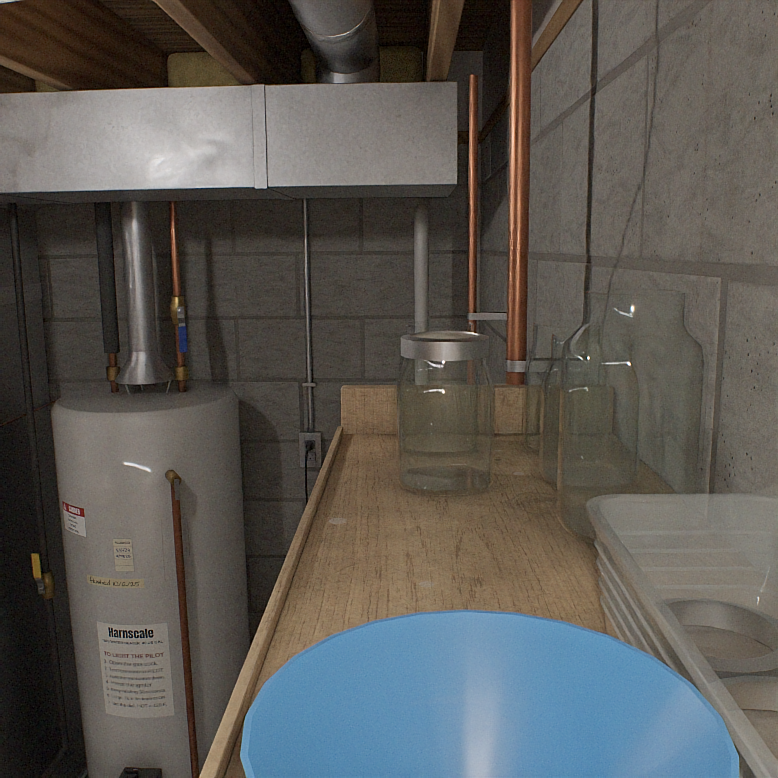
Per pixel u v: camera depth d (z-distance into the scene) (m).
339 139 1.641
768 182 0.468
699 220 0.583
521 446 0.776
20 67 1.434
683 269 0.624
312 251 2.430
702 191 0.576
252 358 2.494
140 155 1.659
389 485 0.654
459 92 2.333
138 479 1.974
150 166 1.662
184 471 2.018
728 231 0.530
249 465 2.558
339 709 0.244
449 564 0.490
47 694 2.455
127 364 2.141
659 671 0.237
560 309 1.131
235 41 1.422
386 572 0.478
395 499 0.617
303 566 0.489
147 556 2.013
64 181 1.673
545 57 1.234
